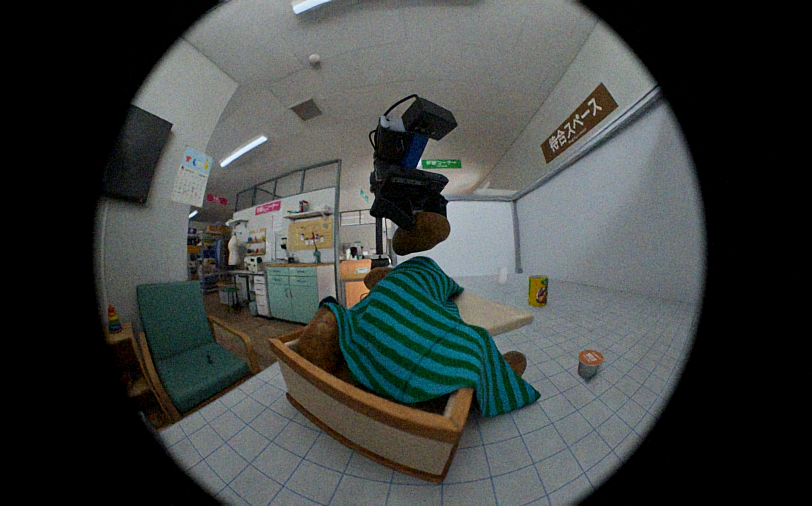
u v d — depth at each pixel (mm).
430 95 1360
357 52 783
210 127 583
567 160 589
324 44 624
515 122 1551
